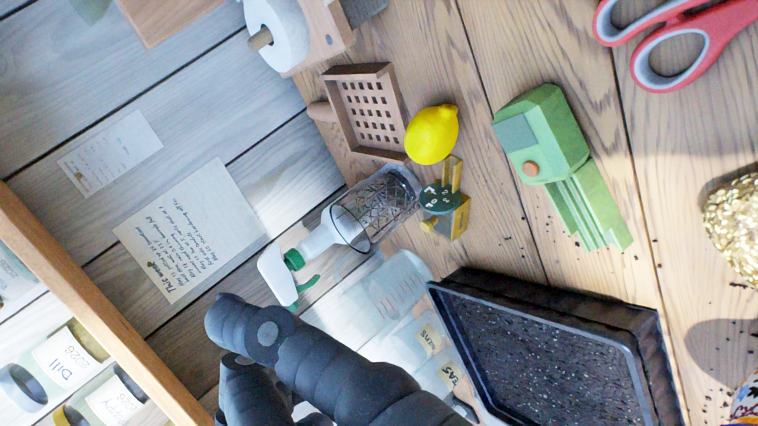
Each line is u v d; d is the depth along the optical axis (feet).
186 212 2.277
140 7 1.472
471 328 2.124
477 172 1.648
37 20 1.876
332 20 1.389
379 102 1.797
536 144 1.207
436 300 2.125
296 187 2.496
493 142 1.502
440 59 1.464
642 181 1.199
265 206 2.446
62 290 1.616
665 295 1.363
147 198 2.191
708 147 1.038
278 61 1.604
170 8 1.507
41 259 1.568
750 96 0.930
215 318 0.456
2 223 1.501
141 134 2.117
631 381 1.508
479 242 1.898
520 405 2.245
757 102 0.927
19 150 1.943
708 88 0.972
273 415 0.389
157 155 2.168
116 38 2.000
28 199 1.994
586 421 1.856
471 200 1.770
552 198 1.356
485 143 1.532
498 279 1.899
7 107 1.896
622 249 1.312
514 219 1.650
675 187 1.146
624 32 0.990
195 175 2.256
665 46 0.984
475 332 2.118
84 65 1.973
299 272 2.619
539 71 1.230
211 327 0.458
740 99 0.944
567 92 1.205
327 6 1.371
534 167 1.247
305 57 1.590
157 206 2.214
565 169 1.214
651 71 1.022
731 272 1.173
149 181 2.179
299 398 0.613
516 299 1.734
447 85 1.507
